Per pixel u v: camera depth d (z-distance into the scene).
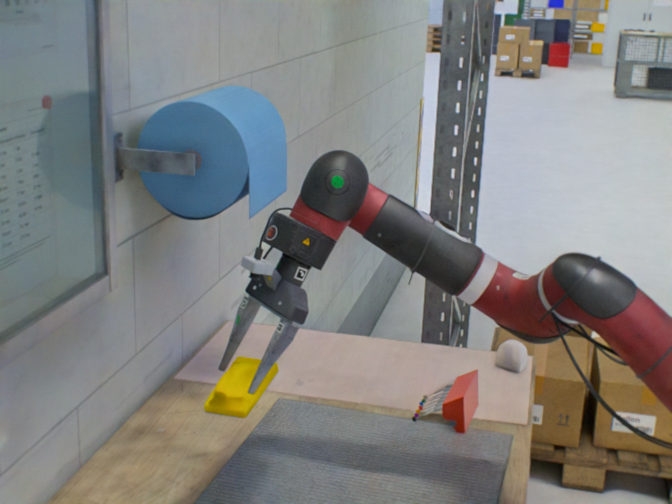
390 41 4.551
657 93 14.481
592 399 3.626
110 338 1.817
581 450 3.416
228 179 1.762
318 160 1.427
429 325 3.437
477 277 1.549
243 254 2.592
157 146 1.776
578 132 11.300
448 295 3.390
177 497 1.655
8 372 1.469
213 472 1.741
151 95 1.893
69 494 1.652
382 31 4.317
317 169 1.413
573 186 8.385
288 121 2.908
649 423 3.382
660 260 6.274
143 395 2.003
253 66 2.516
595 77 17.571
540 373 3.414
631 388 3.361
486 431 1.936
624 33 14.353
